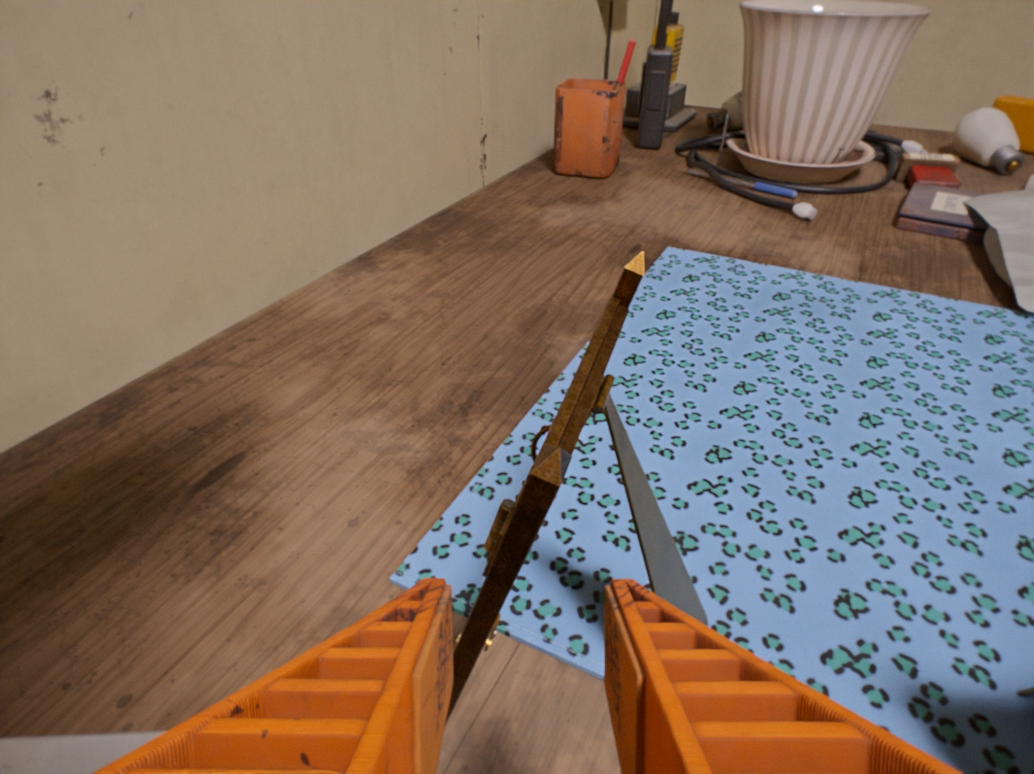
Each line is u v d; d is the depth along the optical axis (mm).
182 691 238
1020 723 226
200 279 453
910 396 389
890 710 230
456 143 693
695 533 298
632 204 682
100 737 206
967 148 802
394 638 92
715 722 68
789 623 259
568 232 616
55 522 306
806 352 431
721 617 261
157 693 237
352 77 532
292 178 503
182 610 266
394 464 341
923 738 222
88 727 227
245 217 473
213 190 444
